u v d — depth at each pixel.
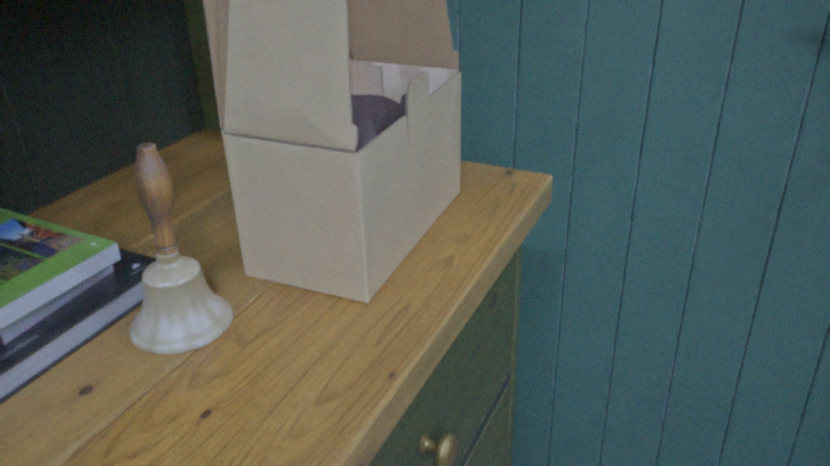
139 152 0.522
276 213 0.610
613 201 1.072
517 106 1.073
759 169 0.960
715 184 0.994
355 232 0.585
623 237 1.091
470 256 0.681
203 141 0.966
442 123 0.710
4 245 0.603
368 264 0.601
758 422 1.129
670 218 1.044
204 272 0.670
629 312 1.144
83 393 0.527
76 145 0.822
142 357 0.561
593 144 1.046
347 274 0.609
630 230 1.082
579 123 1.042
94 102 0.833
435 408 0.690
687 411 1.177
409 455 0.649
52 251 0.592
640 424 1.231
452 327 0.611
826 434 1.087
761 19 0.882
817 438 1.096
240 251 0.702
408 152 0.640
